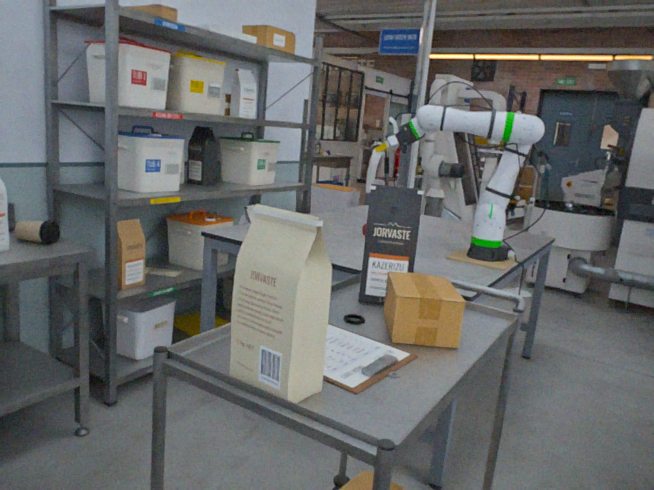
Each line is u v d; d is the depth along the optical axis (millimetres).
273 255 842
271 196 3860
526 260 2574
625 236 4495
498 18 7335
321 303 872
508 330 1268
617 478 2206
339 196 5252
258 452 2161
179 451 2121
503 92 12031
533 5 9636
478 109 12376
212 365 985
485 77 12138
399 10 10986
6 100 2219
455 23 10527
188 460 2071
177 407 2437
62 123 2440
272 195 3867
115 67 2104
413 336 1160
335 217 3228
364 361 1049
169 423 2306
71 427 2214
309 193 3439
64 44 2380
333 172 9746
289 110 3850
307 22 3835
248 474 2021
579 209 5276
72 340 2696
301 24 3781
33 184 2380
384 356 1054
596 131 11321
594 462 2304
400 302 1144
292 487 1971
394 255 1380
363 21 8410
